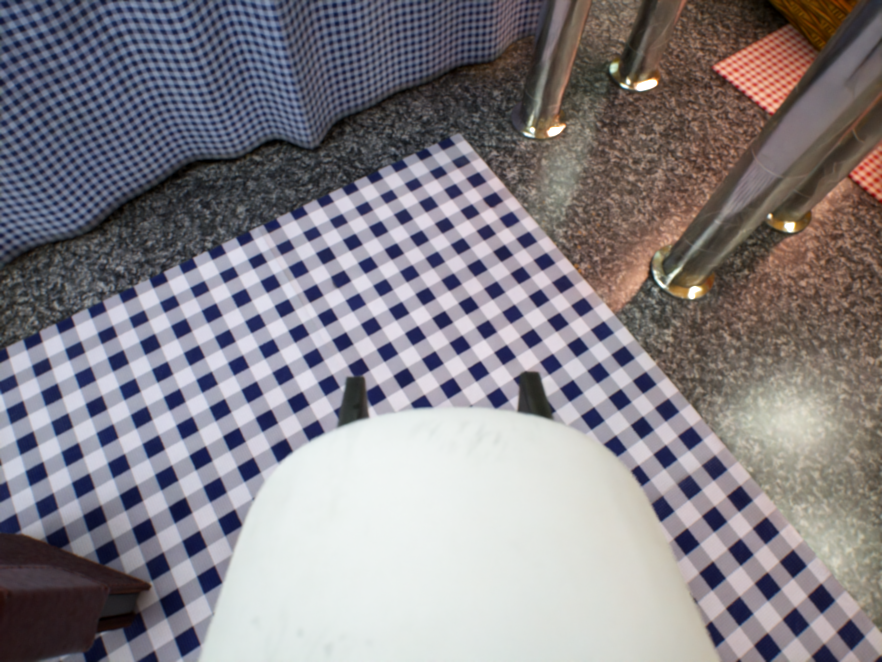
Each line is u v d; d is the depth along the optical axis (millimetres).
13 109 260
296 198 364
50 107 273
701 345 326
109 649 248
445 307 331
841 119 207
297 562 68
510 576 62
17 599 166
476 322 327
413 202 364
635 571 68
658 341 326
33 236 326
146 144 327
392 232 354
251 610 66
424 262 345
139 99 303
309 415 300
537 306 333
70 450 287
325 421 298
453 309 331
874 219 372
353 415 108
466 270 343
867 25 180
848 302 342
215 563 266
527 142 392
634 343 324
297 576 66
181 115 325
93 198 328
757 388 315
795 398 313
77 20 250
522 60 430
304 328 322
